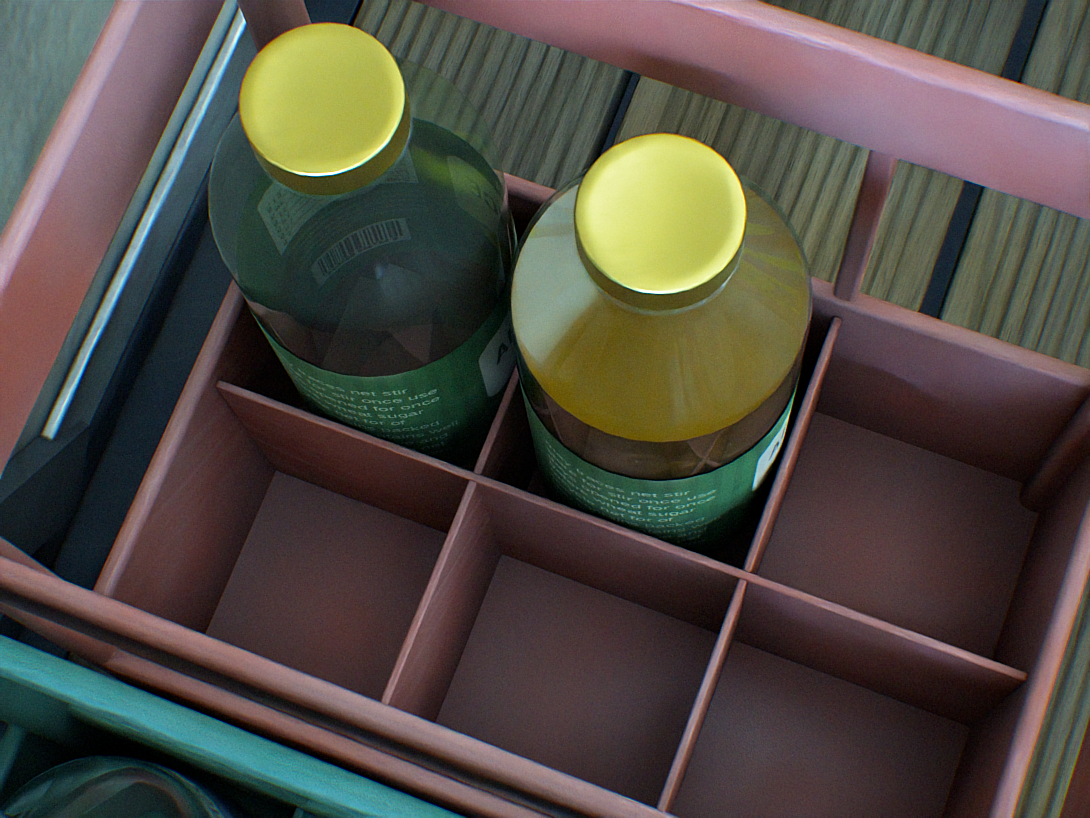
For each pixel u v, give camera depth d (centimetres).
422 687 67.2
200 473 67.0
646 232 49.0
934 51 81.0
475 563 69.1
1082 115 46.9
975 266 78.1
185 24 52.5
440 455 68.4
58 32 63.5
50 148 48.2
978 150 50.0
